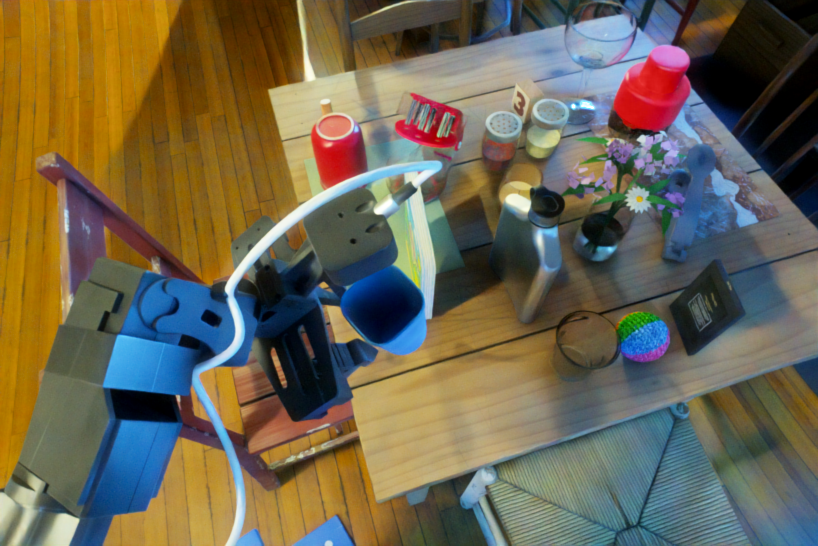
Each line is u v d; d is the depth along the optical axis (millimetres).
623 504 906
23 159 1945
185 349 264
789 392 1457
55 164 721
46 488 236
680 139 926
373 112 975
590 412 687
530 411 688
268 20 2345
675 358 722
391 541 1287
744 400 1447
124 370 240
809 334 737
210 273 1682
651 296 771
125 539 1299
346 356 363
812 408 1435
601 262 802
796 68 1098
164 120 2036
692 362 719
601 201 672
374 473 653
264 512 1325
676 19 2302
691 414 1430
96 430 227
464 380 711
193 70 2182
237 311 276
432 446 668
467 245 822
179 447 1409
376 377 715
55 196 1854
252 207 1814
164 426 247
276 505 1332
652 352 674
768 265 794
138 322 249
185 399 832
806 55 1078
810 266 792
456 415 687
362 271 304
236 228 1770
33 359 1543
